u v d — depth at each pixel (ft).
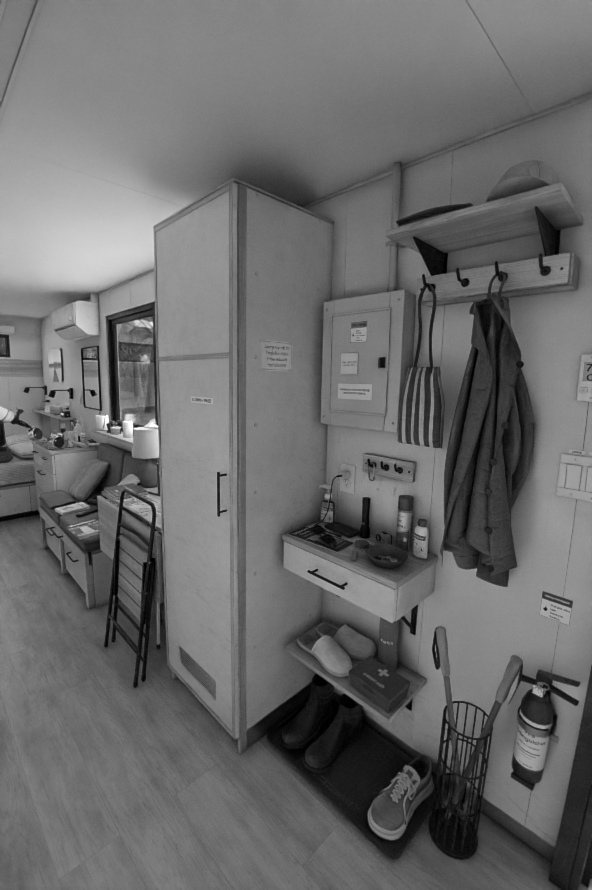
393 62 2.784
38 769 4.550
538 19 2.366
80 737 5.014
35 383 16.438
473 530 3.372
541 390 3.472
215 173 4.443
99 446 11.257
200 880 3.536
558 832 3.618
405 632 4.715
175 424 5.147
